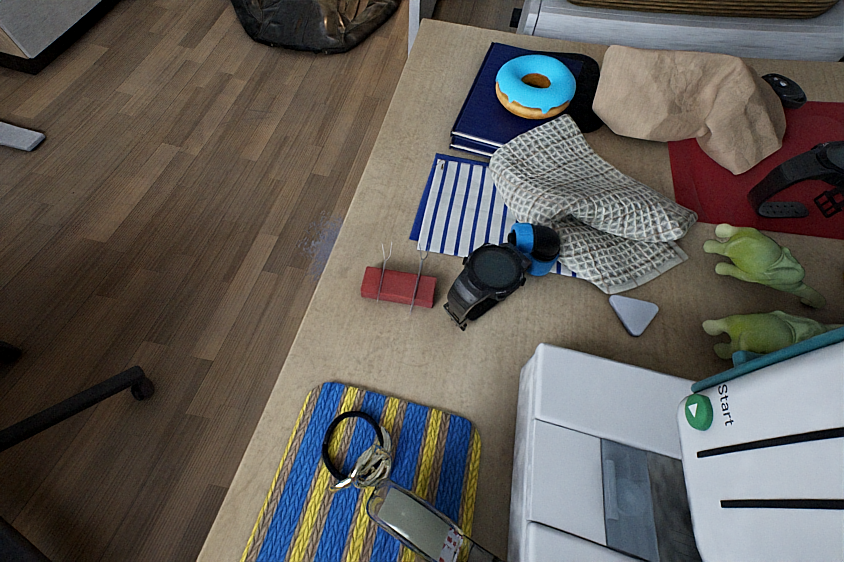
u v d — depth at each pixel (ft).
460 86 2.025
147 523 3.183
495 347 1.359
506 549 1.099
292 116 5.378
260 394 3.618
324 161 5.019
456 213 1.631
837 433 0.531
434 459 1.179
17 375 3.676
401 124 1.879
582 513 0.943
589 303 1.456
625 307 1.432
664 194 1.718
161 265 4.216
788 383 0.599
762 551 0.602
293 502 1.121
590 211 1.456
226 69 5.748
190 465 3.354
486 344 1.363
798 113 1.957
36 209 4.486
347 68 5.906
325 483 1.142
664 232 1.519
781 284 1.438
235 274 4.193
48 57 5.530
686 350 1.386
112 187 4.671
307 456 1.172
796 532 0.562
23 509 3.236
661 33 2.323
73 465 3.359
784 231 1.636
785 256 1.408
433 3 6.470
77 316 3.932
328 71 5.854
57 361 3.733
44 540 3.151
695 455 0.740
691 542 0.928
